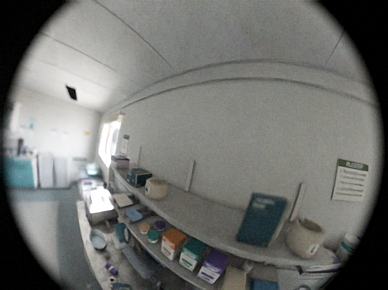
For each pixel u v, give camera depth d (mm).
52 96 943
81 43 259
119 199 642
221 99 552
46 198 681
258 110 439
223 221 318
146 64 662
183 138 651
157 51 522
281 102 375
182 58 587
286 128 358
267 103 415
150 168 781
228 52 460
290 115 348
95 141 2483
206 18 262
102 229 580
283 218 165
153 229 509
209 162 542
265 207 197
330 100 205
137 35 360
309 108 288
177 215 322
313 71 246
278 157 368
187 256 290
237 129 488
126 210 551
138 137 942
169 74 798
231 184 466
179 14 249
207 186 527
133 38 381
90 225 526
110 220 738
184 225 272
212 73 607
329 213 156
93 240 410
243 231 209
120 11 169
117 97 1376
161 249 354
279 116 380
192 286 315
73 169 1831
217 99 565
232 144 492
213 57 534
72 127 1725
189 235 527
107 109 2128
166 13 240
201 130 593
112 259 351
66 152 1622
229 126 511
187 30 350
